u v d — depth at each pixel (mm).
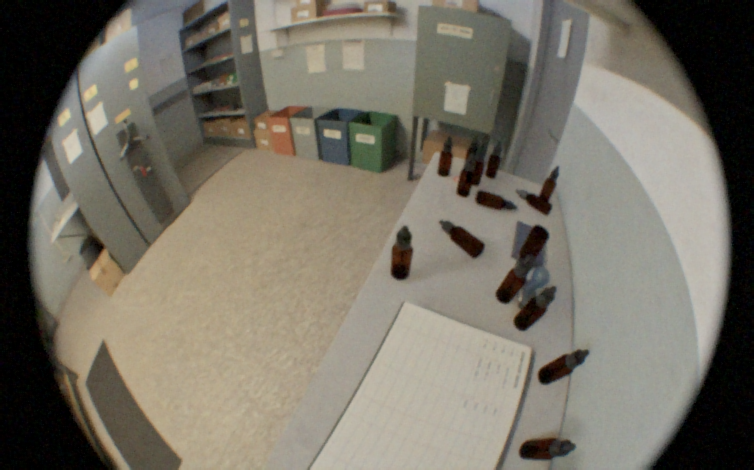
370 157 2176
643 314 166
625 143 252
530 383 285
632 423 100
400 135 2315
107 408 625
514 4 990
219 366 1112
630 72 184
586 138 421
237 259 1616
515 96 1579
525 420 248
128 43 599
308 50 1905
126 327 1133
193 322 1269
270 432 912
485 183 594
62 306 945
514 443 228
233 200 2055
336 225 1832
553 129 836
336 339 343
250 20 1631
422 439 238
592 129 386
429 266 428
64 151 477
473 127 1584
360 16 1417
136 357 1008
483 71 1256
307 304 1414
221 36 1889
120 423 609
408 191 2099
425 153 1991
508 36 997
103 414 563
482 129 1564
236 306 1377
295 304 1411
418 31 1208
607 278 278
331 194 2069
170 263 1567
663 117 129
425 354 315
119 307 1227
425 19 1123
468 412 258
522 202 551
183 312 1305
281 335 1278
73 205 782
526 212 527
